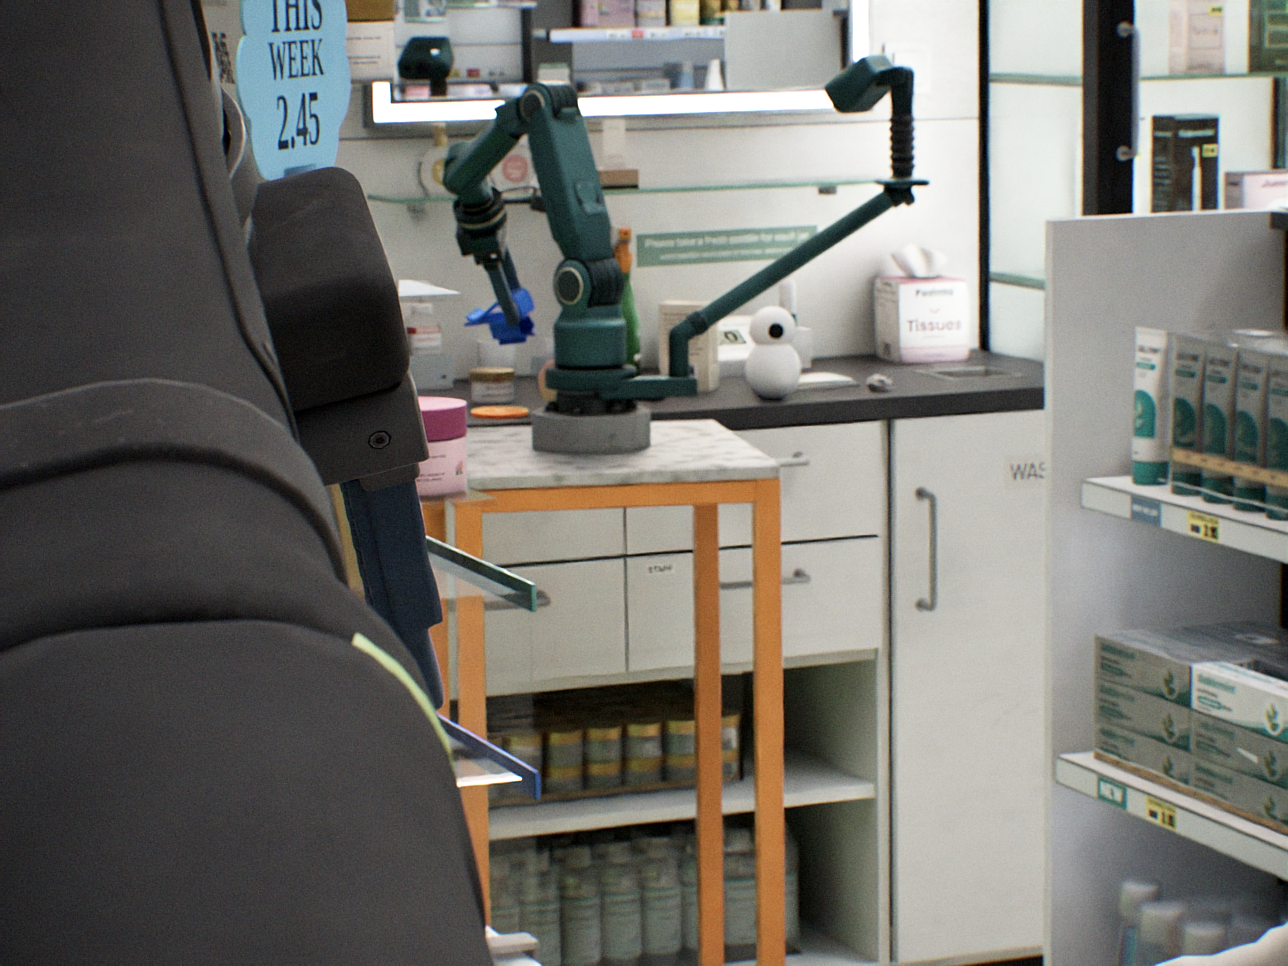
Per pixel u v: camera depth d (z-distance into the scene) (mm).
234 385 463
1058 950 3923
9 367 458
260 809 375
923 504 5027
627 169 5221
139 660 399
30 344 462
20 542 428
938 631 5062
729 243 5395
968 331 5568
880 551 5011
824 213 5449
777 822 4330
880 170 5476
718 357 5252
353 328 702
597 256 4405
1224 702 3583
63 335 463
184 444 441
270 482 446
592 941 5047
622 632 4877
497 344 5187
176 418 445
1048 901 3915
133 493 433
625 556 5331
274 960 348
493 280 4664
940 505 5037
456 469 1908
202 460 442
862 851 5144
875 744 5079
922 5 5467
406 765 399
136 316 466
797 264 4438
